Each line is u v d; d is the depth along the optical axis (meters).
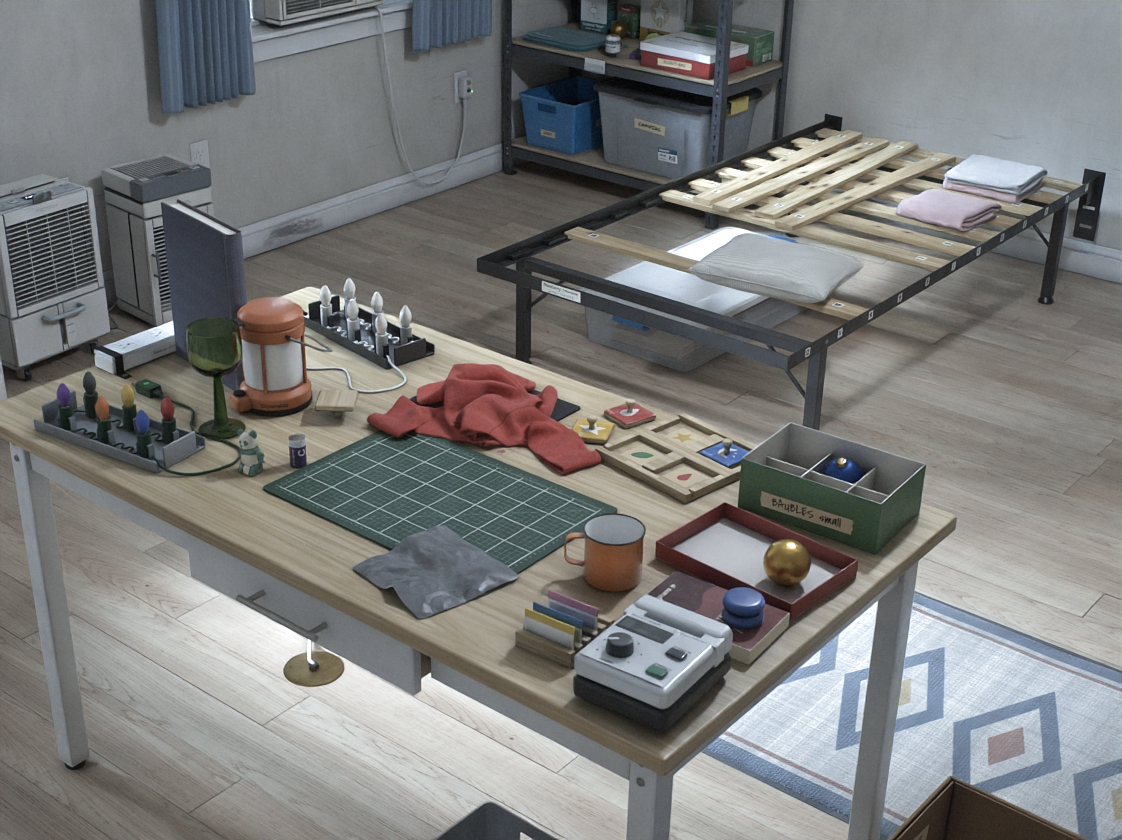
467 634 2.034
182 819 2.797
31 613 3.373
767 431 4.216
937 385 4.499
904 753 2.996
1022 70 5.215
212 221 2.605
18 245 4.248
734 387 4.461
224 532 2.253
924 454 4.114
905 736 3.043
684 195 4.866
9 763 2.926
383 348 2.785
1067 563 3.637
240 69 4.939
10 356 4.349
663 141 5.705
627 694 1.850
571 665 1.967
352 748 2.984
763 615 2.027
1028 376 4.566
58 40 4.505
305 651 3.266
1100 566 3.627
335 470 2.419
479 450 2.494
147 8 4.709
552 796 2.872
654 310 4.558
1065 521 3.812
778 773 2.934
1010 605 3.473
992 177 4.916
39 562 2.698
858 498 2.212
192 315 2.709
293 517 2.295
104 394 2.651
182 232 2.647
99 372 2.729
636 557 2.117
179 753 2.962
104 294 4.518
